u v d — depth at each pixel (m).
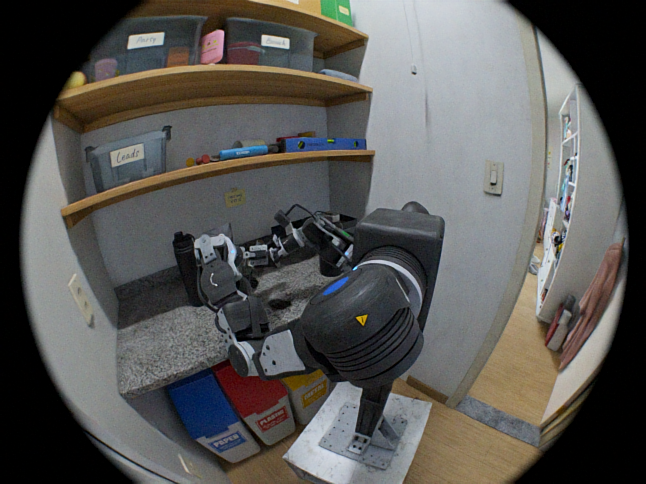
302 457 0.547
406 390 1.221
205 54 0.480
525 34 0.311
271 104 0.955
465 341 0.908
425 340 1.100
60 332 0.203
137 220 0.716
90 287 0.433
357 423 0.549
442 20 0.512
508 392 0.970
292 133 1.081
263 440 0.864
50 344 0.159
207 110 0.776
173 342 0.546
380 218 0.323
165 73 0.395
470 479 0.541
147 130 0.637
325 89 0.881
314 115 1.128
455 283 0.901
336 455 0.554
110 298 0.597
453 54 0.568
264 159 0.694
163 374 0.433
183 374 0.462
